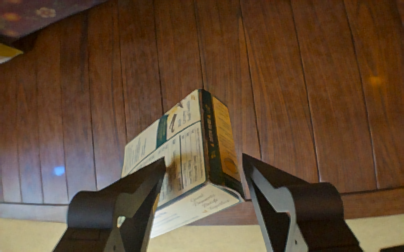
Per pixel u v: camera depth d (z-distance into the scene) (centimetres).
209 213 15.9
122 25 79.4
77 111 83.2
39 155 88.3
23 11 70.5
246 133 65.2
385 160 54.6
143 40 76.5
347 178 57.1
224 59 68.1
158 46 74.7
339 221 8.4
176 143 16.8
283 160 61.9
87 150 81.0
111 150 78.0
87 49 83.5
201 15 70.9
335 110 58.8
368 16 57.1
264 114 64.0
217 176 13.8
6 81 97.3
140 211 13.0
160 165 14.9
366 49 57.0
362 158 56.3
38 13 73.4
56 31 89.0
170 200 14.7
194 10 71.8
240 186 15.1
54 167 85.4
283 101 62.7
